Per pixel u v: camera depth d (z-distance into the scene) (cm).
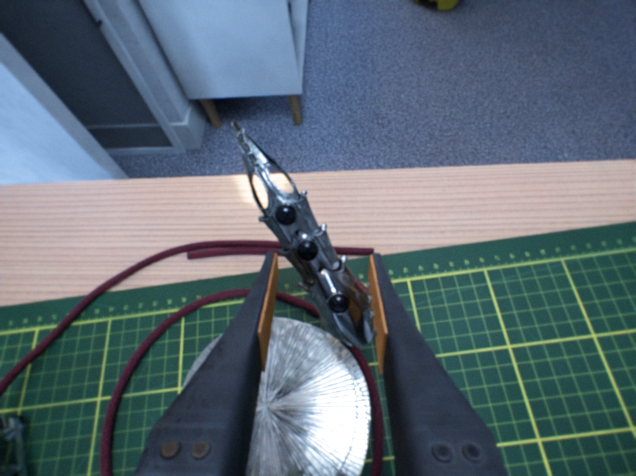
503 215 27.9
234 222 29.5
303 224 16.4
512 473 20.9
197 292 27.0
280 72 112.8
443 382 11.0
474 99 133.0
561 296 24.8
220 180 31.4
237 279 27.2
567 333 23.8
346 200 29.6
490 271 25.9
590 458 20.9
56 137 88.2
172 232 29.6
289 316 25.7
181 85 118.1
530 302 24.8
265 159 16.4
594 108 127.1
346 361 23.5
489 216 28.0
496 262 26.2
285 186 30.6
